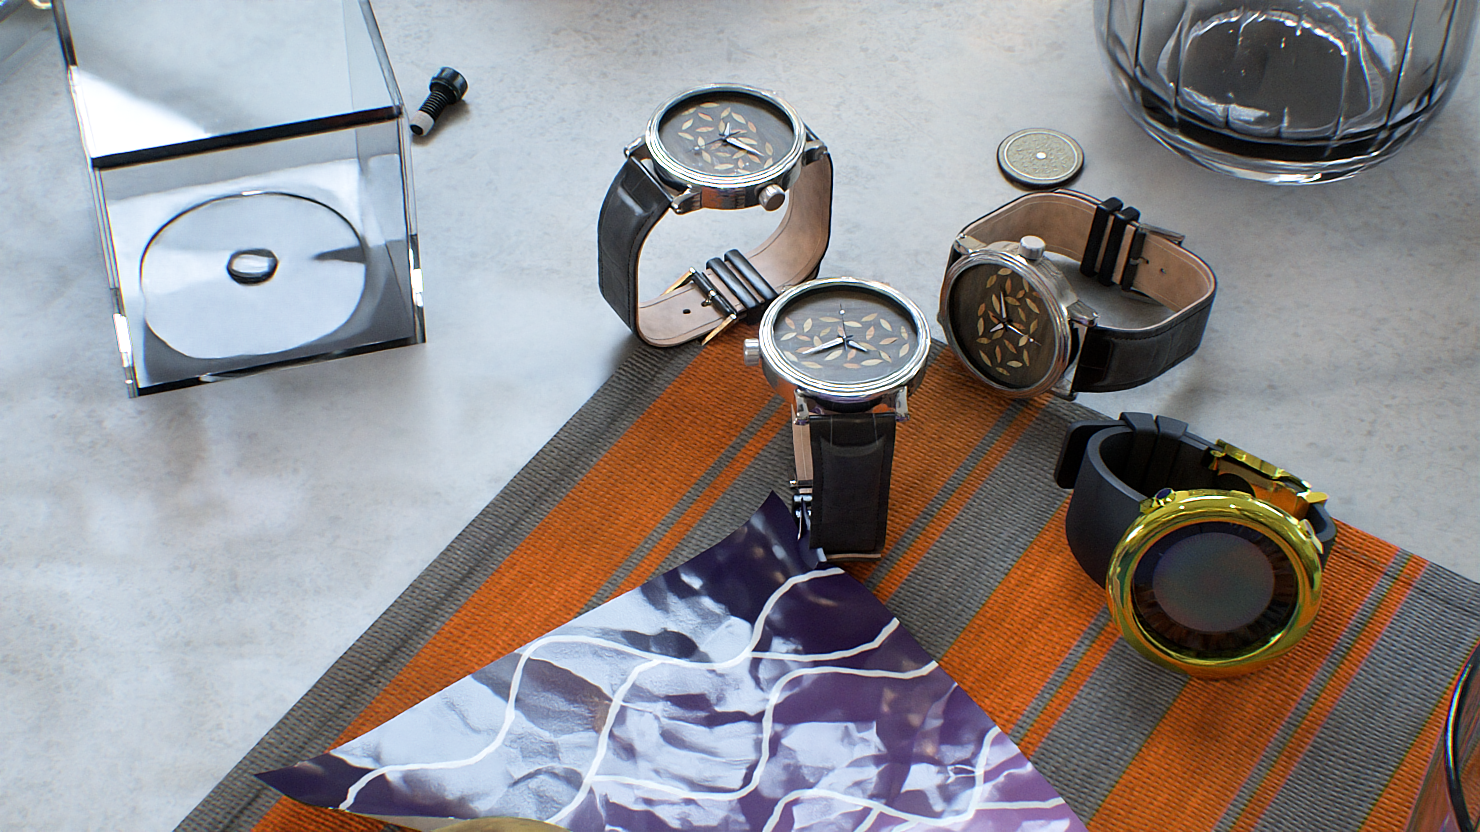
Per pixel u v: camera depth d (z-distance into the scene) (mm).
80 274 802
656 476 752
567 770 687
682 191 745
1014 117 853
